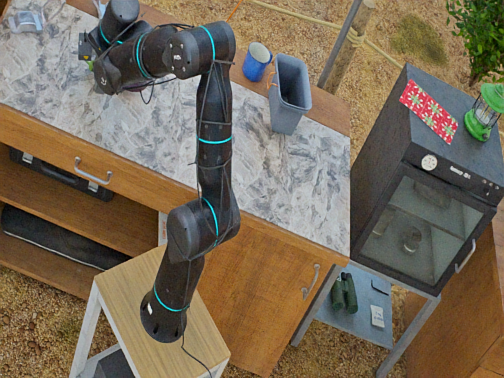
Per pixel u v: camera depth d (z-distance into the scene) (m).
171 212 2.060
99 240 2.690
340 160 2.786
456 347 3.030
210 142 2.015
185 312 2.288
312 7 4.699
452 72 4.959
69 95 2.427
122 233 2.736
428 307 3.023
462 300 3.081
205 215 2.060
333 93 3.448
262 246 2.587
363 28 3.236
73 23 2.611
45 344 2.803
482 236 3.051
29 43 2.478
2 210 2.937
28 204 2.638
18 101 2.329
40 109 2.348
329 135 2.836
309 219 2.561
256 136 2.674
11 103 2.313
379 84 4.546
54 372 2.759
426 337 3.316
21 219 2.840
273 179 2.594
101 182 2.426
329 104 2.941
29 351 2.762
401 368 3.434
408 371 3.414
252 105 2.753
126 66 2.112
